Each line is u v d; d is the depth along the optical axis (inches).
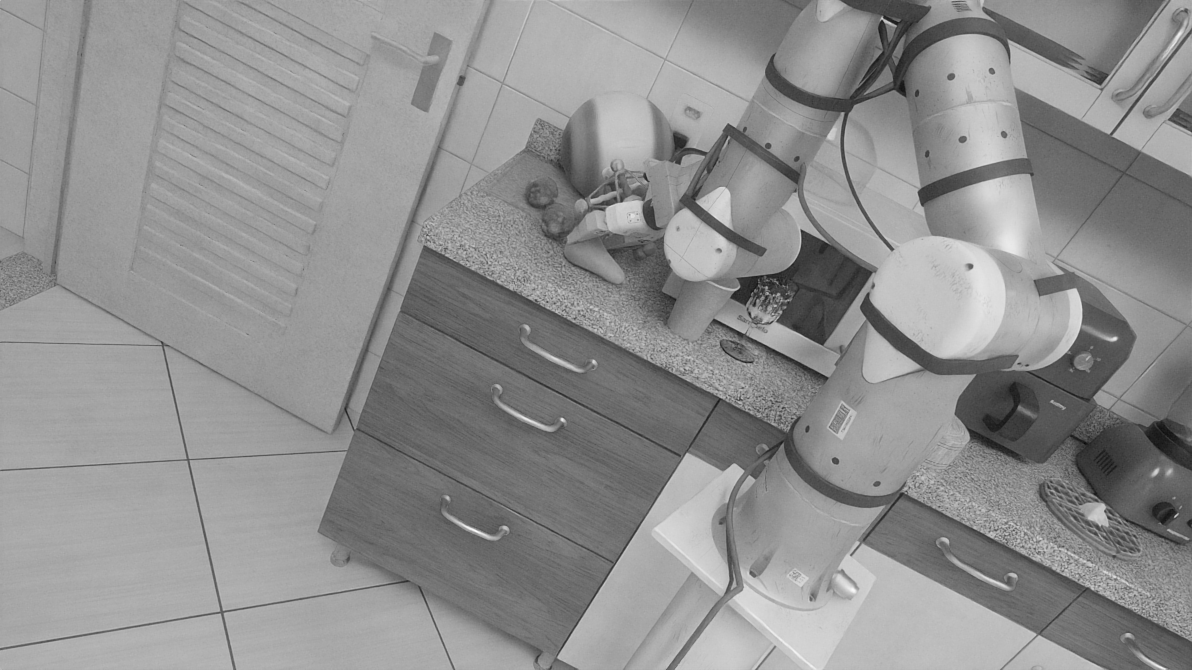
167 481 70.94
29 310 80.68
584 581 62.21
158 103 73.37
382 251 73.26
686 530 36.66
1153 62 46.77
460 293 54.55
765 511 35.19
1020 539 51.24
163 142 74.96
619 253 60.44
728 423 53.94
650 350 51.75
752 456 54.53
